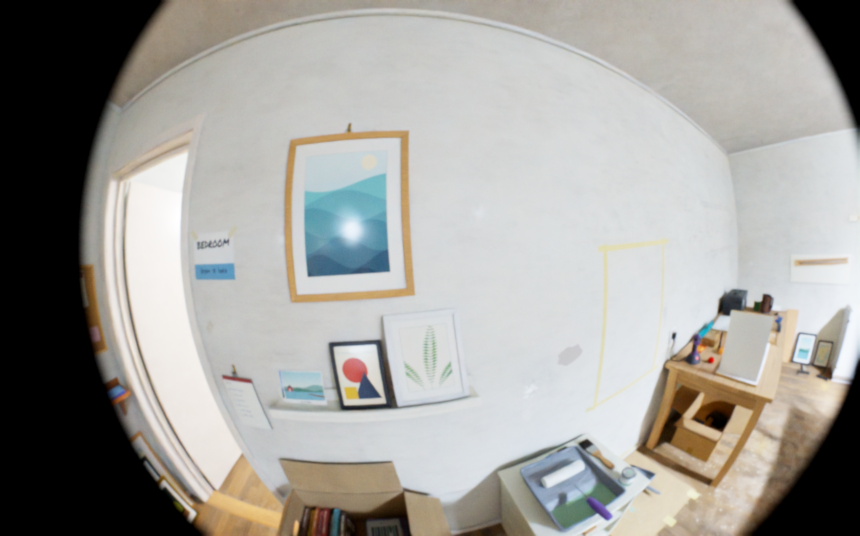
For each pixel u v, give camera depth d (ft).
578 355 2.622
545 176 2.479
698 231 3.872
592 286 2.681
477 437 2.208
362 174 1.851
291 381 1.584
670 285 3.363
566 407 2.599
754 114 2.607
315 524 0.991
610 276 2.788
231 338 1.411
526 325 2.389
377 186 1.896
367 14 1.786
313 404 1.578
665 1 1.257
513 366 2.343
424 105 2.075
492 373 2.268
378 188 1.899
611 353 2.836
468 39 2.222
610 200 2.806
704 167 4.257
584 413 2.718
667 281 3.318
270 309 1.604
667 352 3.444
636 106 3.188
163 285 1.726
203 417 1.752
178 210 2.240
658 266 3.200
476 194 2.233
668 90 3.241
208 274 1.340
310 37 1.615
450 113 2.157
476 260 2.226
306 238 1.700
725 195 4.995
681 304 3.562
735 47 1.282
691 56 2.049
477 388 2.216
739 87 2.101
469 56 2.224
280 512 1.386
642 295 3.045
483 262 2.247
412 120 2.041
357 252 1.848
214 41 0.943
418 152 2.063
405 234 1.960
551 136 2.524
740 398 1.668
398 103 1.995
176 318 1.960
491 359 2.265
